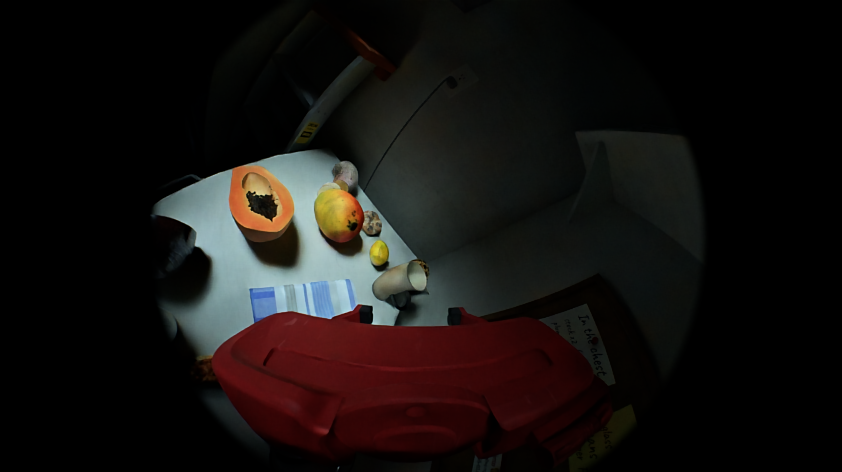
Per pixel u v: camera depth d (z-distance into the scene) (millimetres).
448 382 52
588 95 251
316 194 371
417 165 535
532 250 408
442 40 278
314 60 326
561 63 226
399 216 664
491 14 188
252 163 222
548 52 220
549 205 499
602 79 193
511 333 83
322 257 328
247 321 146
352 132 500
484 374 55
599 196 301
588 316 181
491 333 85
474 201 564
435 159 512
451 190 561
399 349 69
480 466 89
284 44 172
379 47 307
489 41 253
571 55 194
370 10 208
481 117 405
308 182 358
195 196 101
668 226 109
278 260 237
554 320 224
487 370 57
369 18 231
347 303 320
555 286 281
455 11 202
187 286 71
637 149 134
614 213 266
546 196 486
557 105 314
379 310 401
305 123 319
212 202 134
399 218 670
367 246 465
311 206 347
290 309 214
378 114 453
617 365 93
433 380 53
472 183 530
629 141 146
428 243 708
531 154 427
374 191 623
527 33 201
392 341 75
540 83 292
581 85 242
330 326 78
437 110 420
